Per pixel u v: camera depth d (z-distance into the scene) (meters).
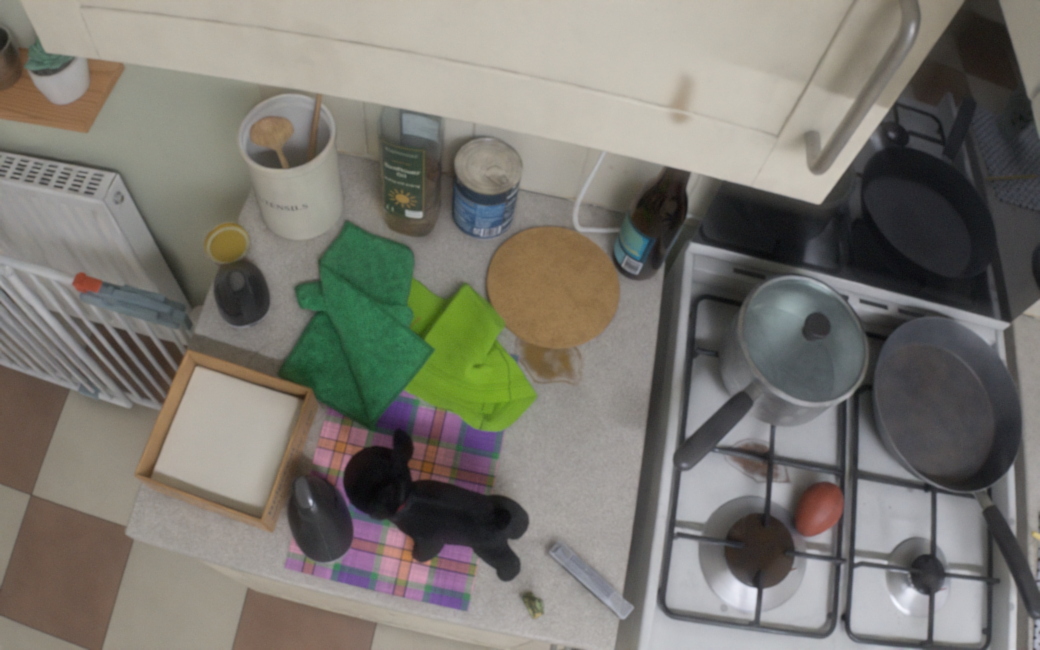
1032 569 0.929
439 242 1.063
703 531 0.959
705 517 0.969
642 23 0.422
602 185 1.072
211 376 0.913
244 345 0.971
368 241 1.048
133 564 1.654
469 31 0.454
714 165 0.513
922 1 0.357
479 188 0.976
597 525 0.915
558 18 0.432
